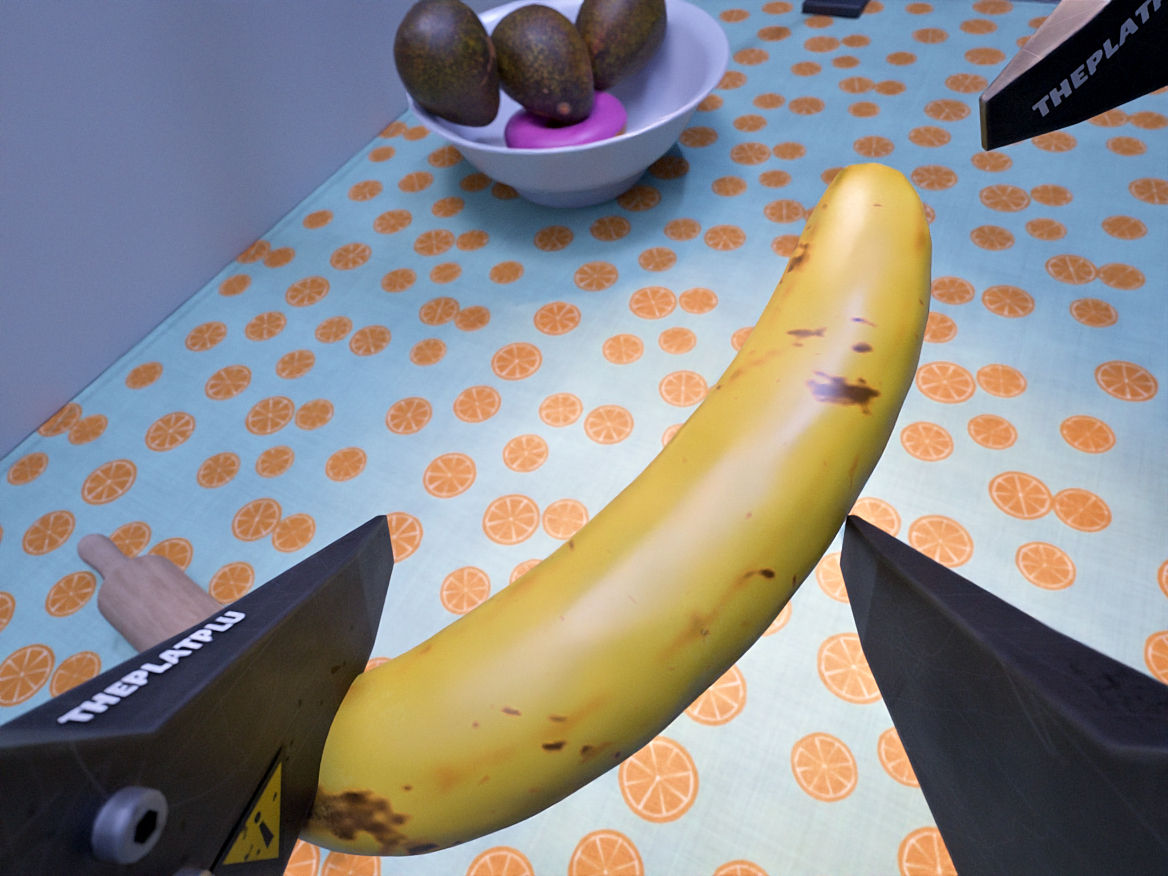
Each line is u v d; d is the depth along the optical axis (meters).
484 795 0.101
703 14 0.596
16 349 0.496
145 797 0.068
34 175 0.473
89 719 0.074
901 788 0.322
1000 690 0.082
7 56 0.442
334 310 0.567
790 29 0.755
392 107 0.729
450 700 0.104
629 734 0.105
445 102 0.529
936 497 0.407
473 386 0.500
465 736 0.102
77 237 0.508
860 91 0.668
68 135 0.483
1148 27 0.113
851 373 0.120
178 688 0.078
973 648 0.086
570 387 0.489
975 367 0.459
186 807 0.077
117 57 0.494
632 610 0.107
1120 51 0.114
